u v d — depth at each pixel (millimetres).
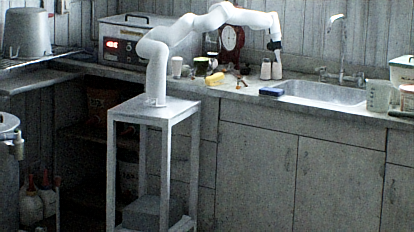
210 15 4979
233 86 5148
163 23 5413
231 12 5045
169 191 5400
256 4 5617
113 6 6077
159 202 5161
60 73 5486
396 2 5186
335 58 5432
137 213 5023
